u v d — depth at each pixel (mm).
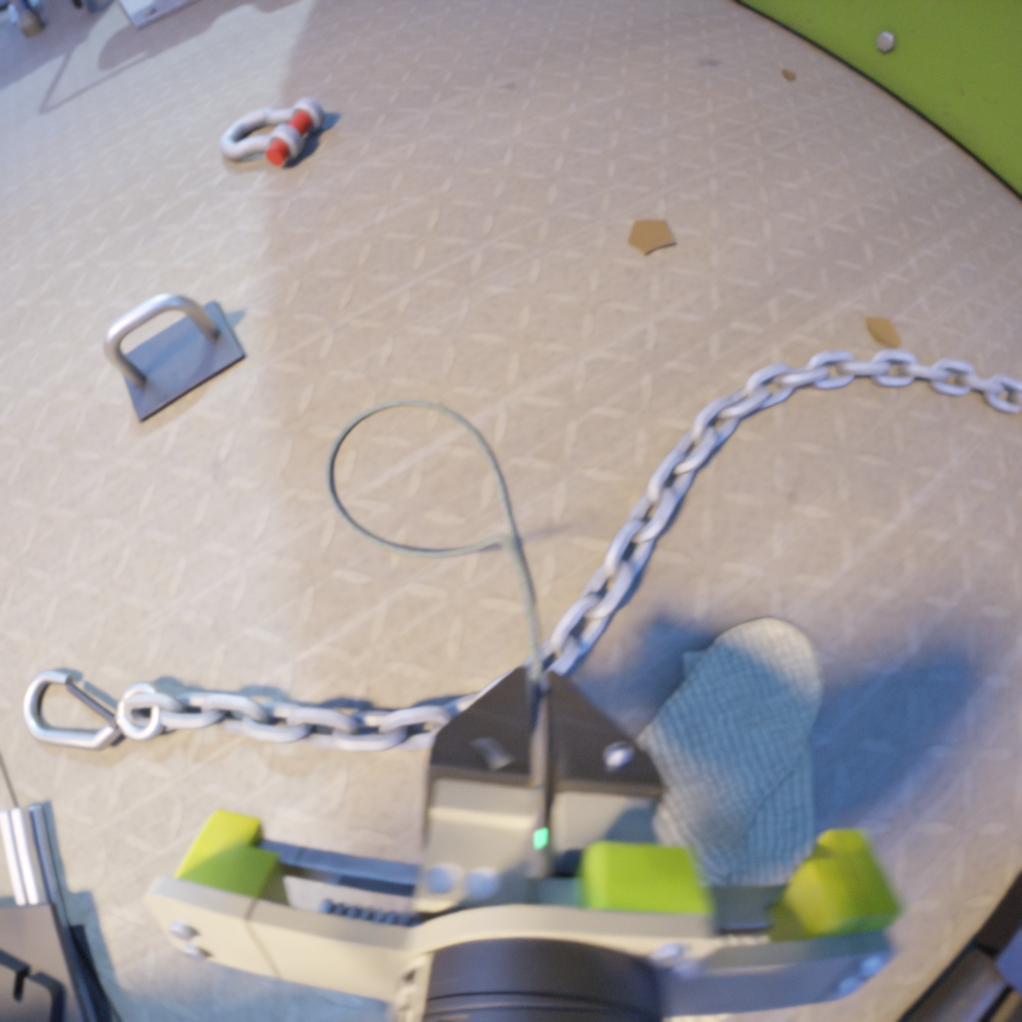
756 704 250
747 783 239
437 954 80
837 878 93
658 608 279
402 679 270
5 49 638
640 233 368
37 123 502
